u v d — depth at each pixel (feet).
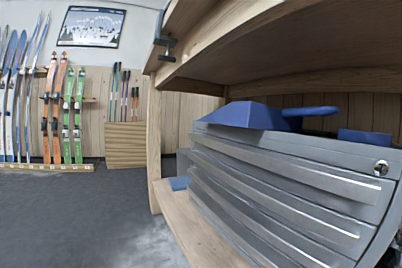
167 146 6.386
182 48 1.162
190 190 1.608
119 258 1.292
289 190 0.696
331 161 0.508
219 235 1.248
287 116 0.924
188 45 1.044
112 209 2.345
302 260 0.444
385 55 0.576
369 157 0.350
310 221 0.473
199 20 0.891
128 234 1.809
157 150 2.427
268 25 0.849
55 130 3.403
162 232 2.020
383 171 0.282
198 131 1.713
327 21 0.593
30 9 2.128
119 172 4.188
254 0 0.449
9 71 2.119
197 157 1.450
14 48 2.084
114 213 2.242
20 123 2.794
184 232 1.268
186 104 5.850
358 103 1.171
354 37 0.606
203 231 1.304
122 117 5.232
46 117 3.189
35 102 3.142
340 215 0.420
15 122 2.647
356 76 1.016
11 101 2.268
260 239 0.824
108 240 1.551
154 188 2.216
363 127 1.122
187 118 5.742
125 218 2.185
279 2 0.355
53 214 1.545
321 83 1.428
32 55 2.731
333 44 0.814
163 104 6.090
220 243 1.134
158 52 1.482
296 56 1.246
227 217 1.111
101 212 2.154
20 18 1.985
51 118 3.629
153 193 2.446
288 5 0.353
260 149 0.903
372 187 0.273
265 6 0.409
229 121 0.932
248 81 2.580
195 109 5.123
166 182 2.414
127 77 5.033
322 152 0.553
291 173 0.599
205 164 1.308
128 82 5.058
